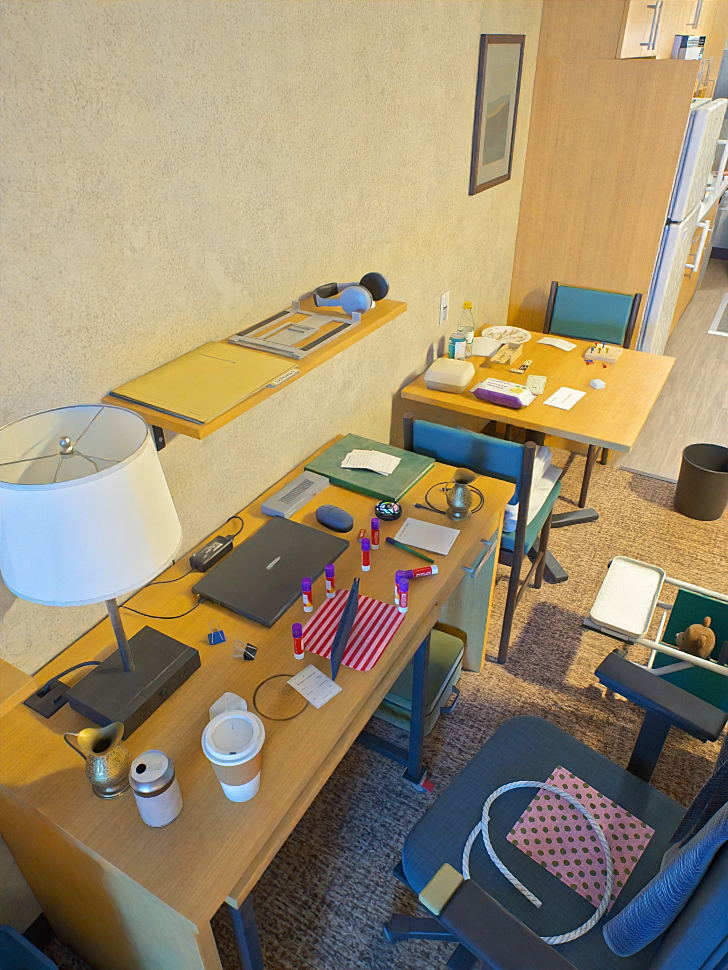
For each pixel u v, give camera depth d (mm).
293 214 1650
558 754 1455
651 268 2889
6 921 1465
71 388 1230
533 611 2519
